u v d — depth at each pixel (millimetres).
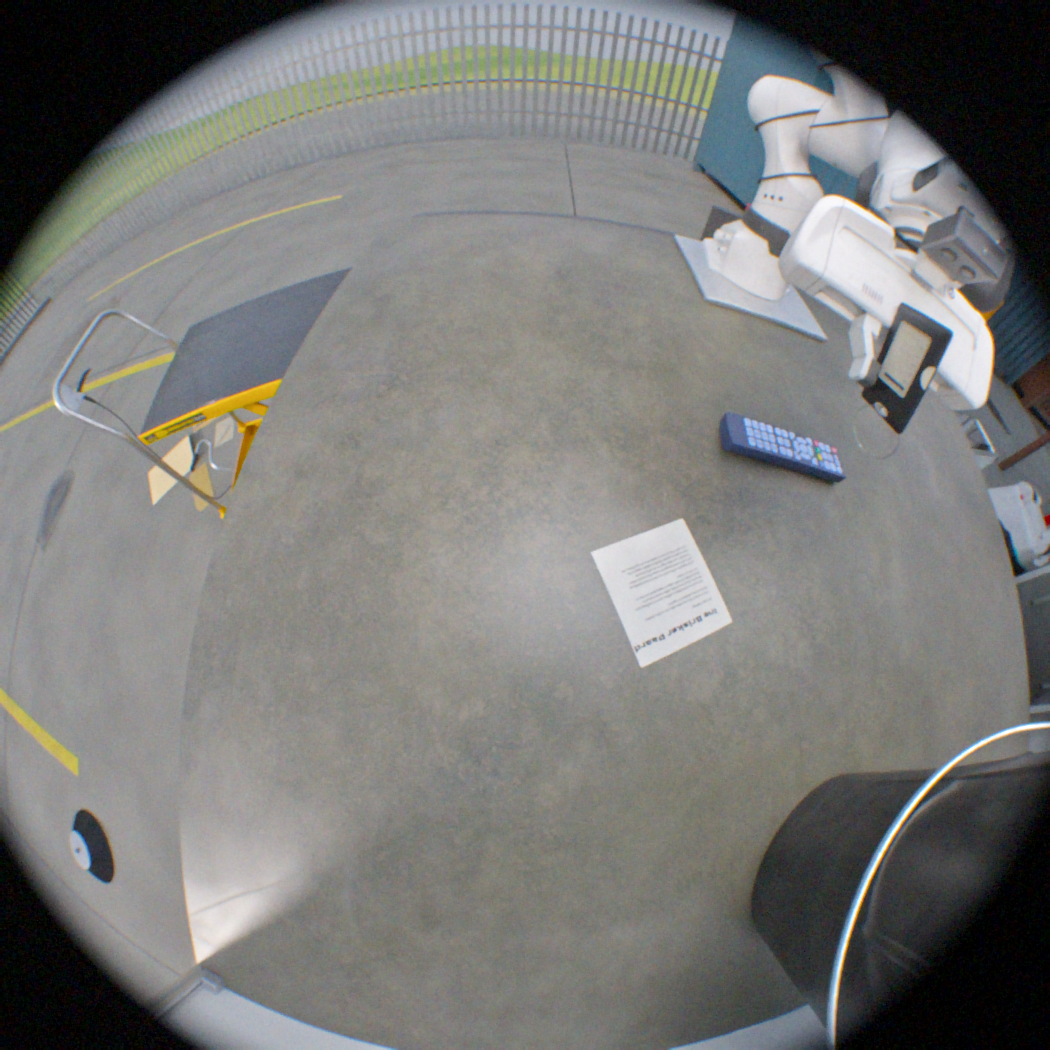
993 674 274
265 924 197
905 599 316
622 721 280
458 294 452
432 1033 164
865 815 163
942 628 302
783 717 278
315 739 268
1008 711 249
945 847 80
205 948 169
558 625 306
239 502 339
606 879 234
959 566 334
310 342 422
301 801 248
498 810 255
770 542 335
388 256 501
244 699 274
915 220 96
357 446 361
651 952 204
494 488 346
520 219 556
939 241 77
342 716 276
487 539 329
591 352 413
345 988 179
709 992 178
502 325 427
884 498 364
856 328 162
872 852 129
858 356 170
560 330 426
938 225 73
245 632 295
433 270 479
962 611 310
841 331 498
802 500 354
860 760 257
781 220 346
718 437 376
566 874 236
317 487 345
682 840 244
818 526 344
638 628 305
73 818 672
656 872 234
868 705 277
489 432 368
